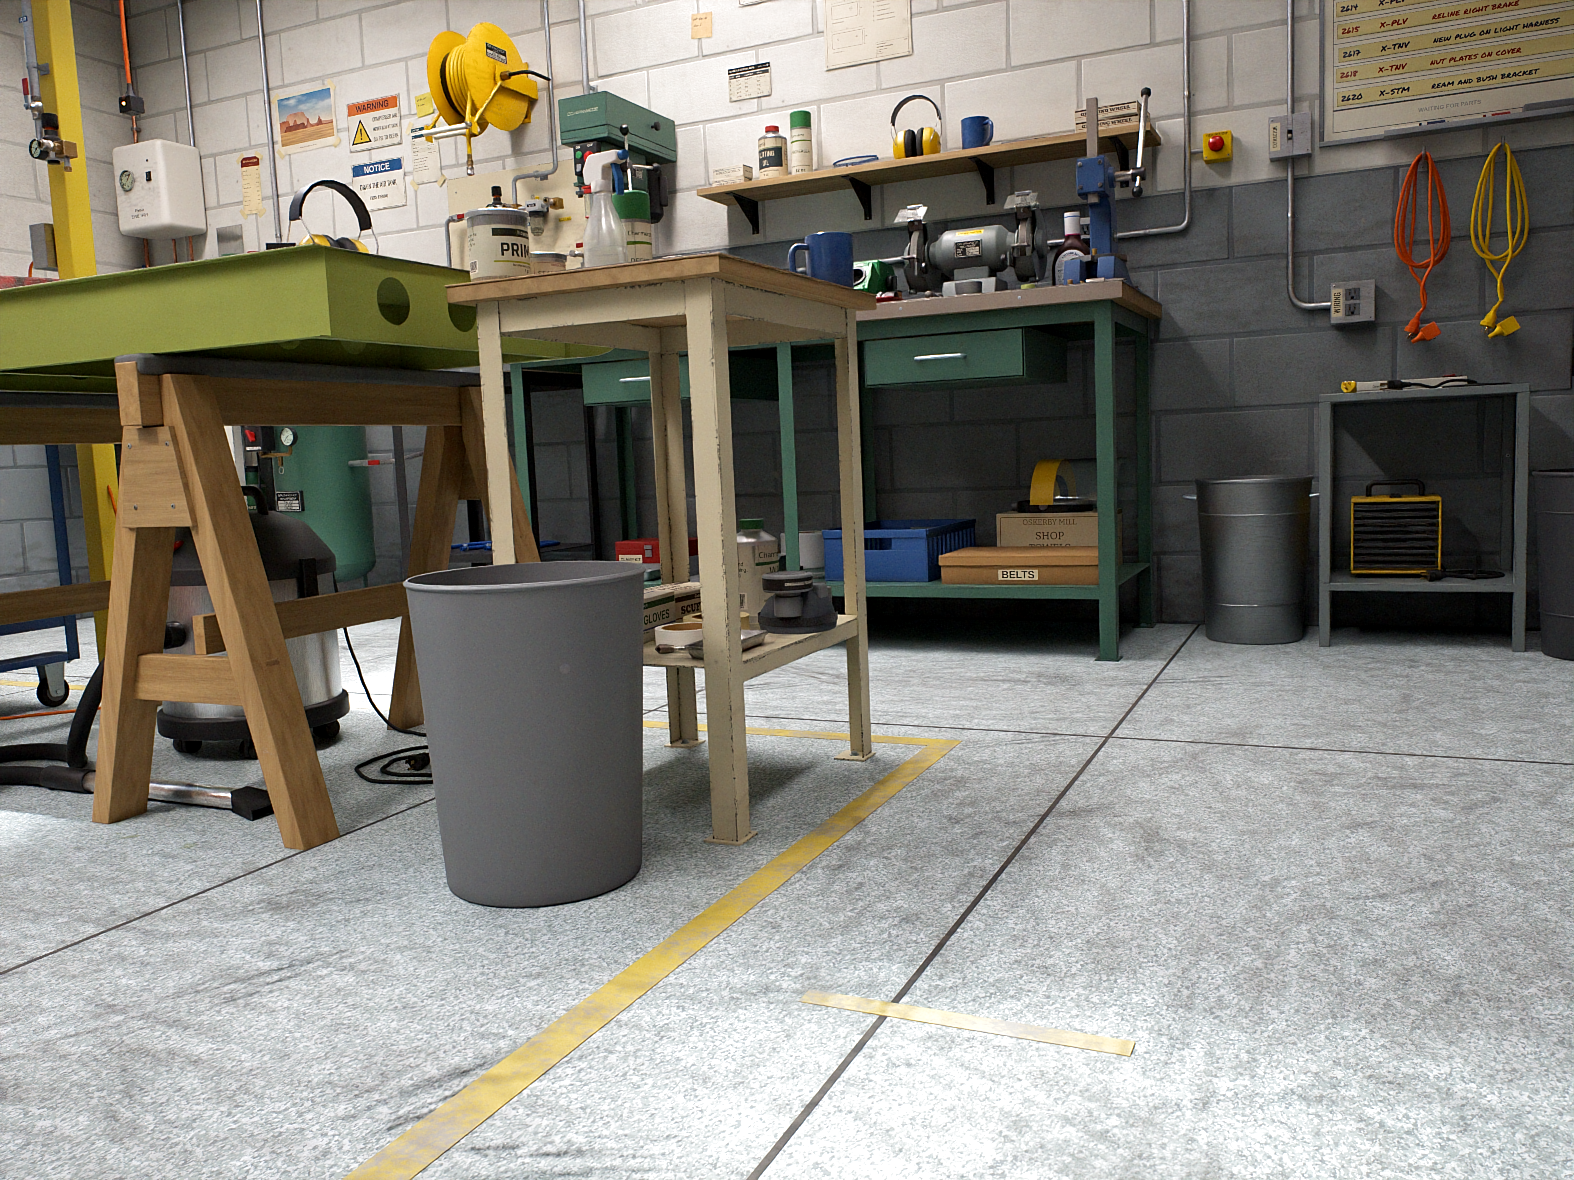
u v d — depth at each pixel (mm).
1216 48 3300
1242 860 1559
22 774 2204
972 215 3629
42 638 4293
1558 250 3027
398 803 1993
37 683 3332
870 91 3717
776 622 1964
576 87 4143
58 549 2942
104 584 2583
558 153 4201
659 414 2260
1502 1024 1108
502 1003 1240
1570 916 1341
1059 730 2294
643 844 1728
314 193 4675
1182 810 1776
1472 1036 1089
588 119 3650
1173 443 3461
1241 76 3283
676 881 1573
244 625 1774
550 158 4217
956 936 1359
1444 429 3175
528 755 1467
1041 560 3059
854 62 3723
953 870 1569
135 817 1978
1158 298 3436
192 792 2014
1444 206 3088
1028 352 3027
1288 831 1664
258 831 1872
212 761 2341
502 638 1443
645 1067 1098
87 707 2171
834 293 1939
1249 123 3287
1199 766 2006
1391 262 3183
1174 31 3339
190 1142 1007
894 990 1231
